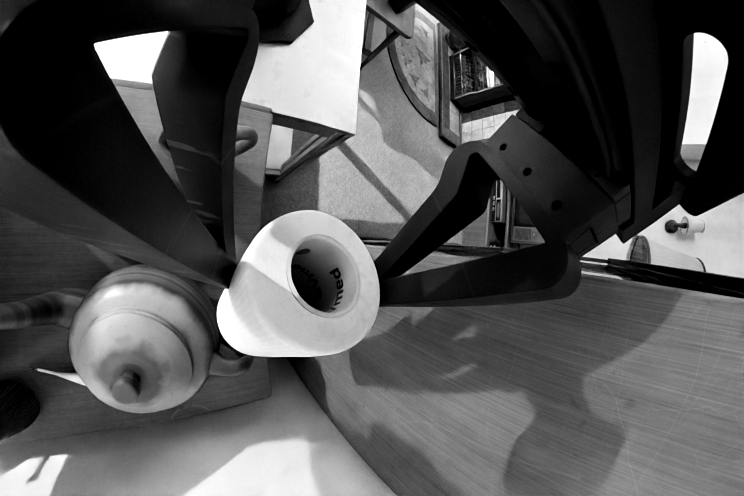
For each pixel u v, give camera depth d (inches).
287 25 10.15
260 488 6.49
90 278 4.52
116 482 3.68
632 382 2.13
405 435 6.40
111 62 4.64
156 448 6.31
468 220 2.74
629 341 2.28
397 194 52.50
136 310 3.65
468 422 4.63
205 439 8.16
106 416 4.50
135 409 3.25
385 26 41.66
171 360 4.01
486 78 54.49
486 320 4.47
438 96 59.39
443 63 56.99
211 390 8.12
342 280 2.82
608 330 2.58
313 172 37.56
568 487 2.48
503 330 4.16
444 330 5.35
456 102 61.47
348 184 42.95
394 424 6.84
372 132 44.90
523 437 3.50
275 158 27.54
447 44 57.73
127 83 4.50
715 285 3.28
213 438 8.43
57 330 3.49
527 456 3.34
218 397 8.34
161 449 6.40
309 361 13.06
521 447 3.49
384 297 2.97
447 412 5.15
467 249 29.82
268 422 10.83
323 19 11.90
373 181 47.08
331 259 2.81
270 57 10.44
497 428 4.01
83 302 2.93
